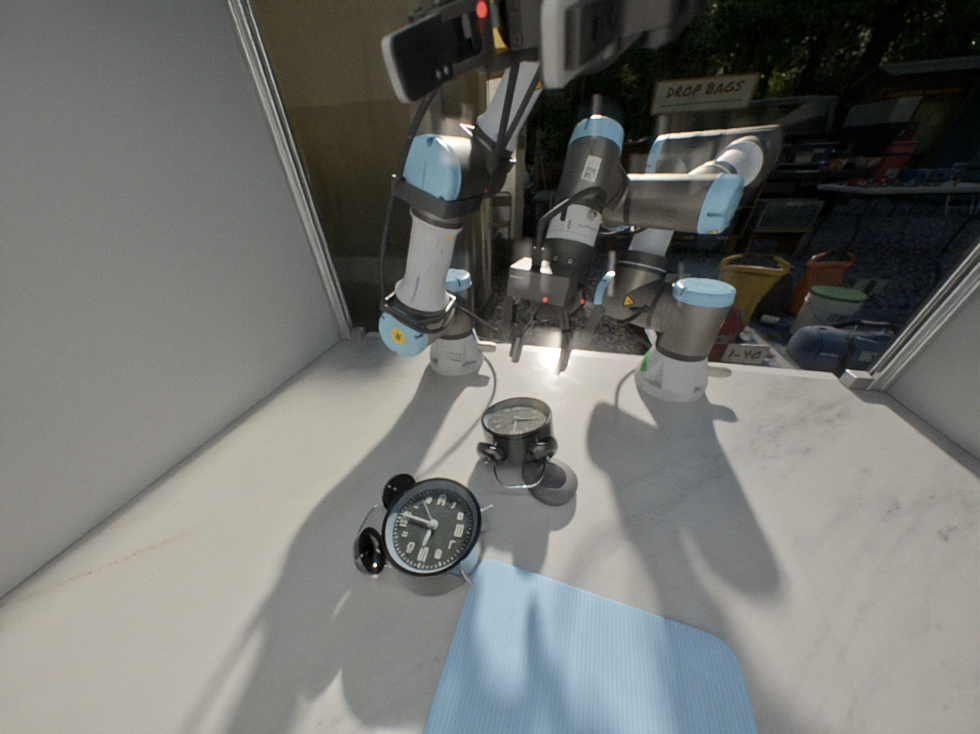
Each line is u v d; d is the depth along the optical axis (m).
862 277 3.072
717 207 0.337
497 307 2.734
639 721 0.247
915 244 4.025
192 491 0.445
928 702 0.253
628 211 0.405
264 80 0.528
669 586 0.326
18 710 0.266
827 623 0.297
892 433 0.491
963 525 0.369
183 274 0.468
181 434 0.488
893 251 3.771
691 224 0.365
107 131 0.377
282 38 1.140
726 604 0.312
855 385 0.581
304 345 0.709
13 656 0.297
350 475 0.459
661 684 0.264
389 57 0.129
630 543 0.364
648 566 0.343
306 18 1.099
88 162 0.365
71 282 0.362
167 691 0.273
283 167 0.605
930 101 6.008
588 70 0.189
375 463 0.476
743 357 1.449
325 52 1.141
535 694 0.261
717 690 0.260
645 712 0.251
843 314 1.643
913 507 0.389
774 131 0.423
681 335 0.521
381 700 0.264
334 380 0.668
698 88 3.404
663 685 0.263
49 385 0.355
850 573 0.331
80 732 0.254
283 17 1.108
